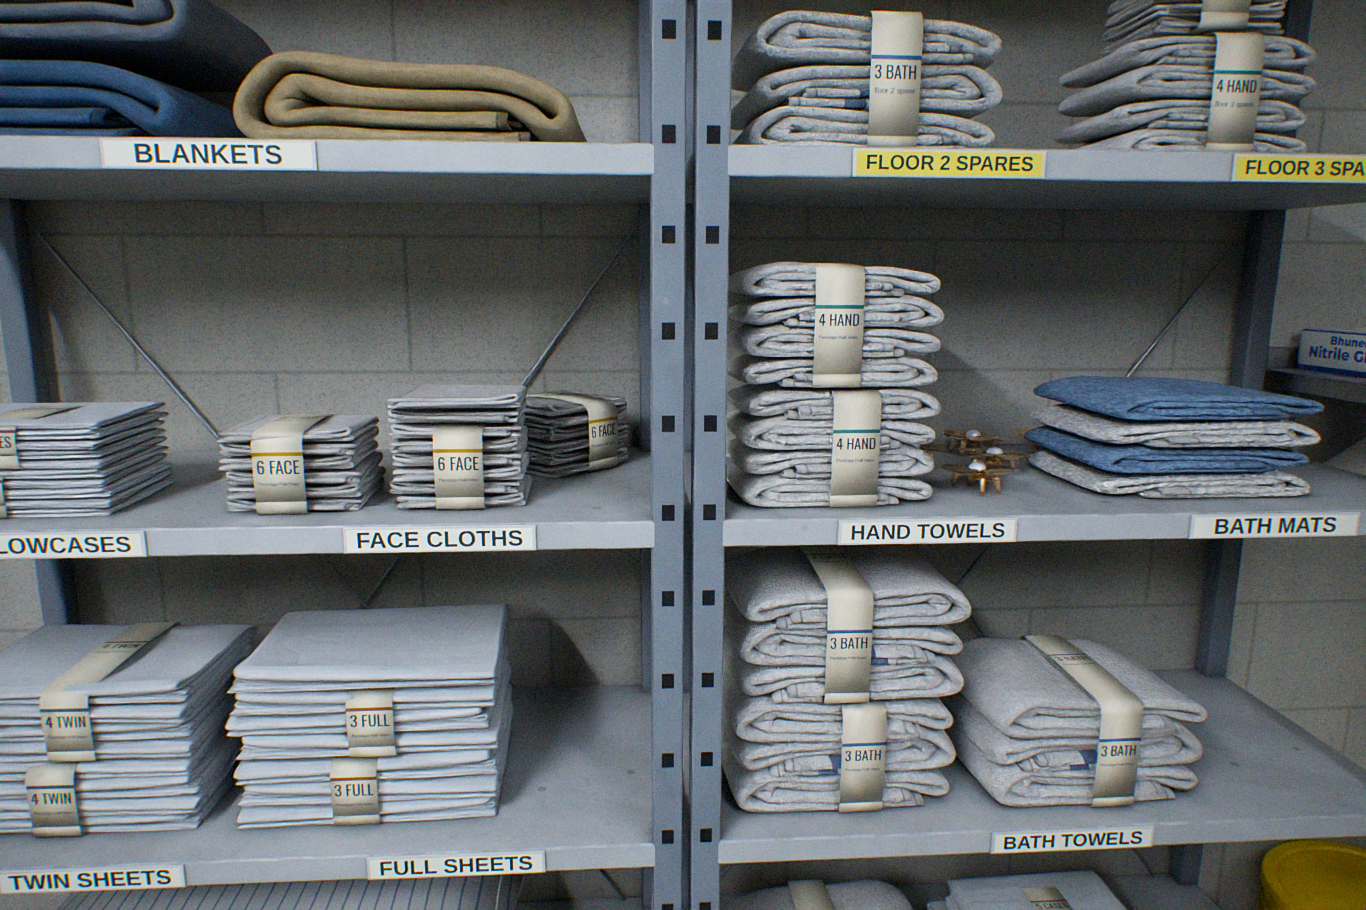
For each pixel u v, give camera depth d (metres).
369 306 1.411
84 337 1.390
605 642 1.546
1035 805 1.194
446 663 1.146
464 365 1.438
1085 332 1.499
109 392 1.408
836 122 1.028
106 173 0.958
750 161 0.966
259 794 1.147
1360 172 1.011
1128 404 1.120
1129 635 1.613
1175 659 1.629
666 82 0.945
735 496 1.150
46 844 1.110
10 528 0.995
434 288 1.412
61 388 1.402
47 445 1.016
